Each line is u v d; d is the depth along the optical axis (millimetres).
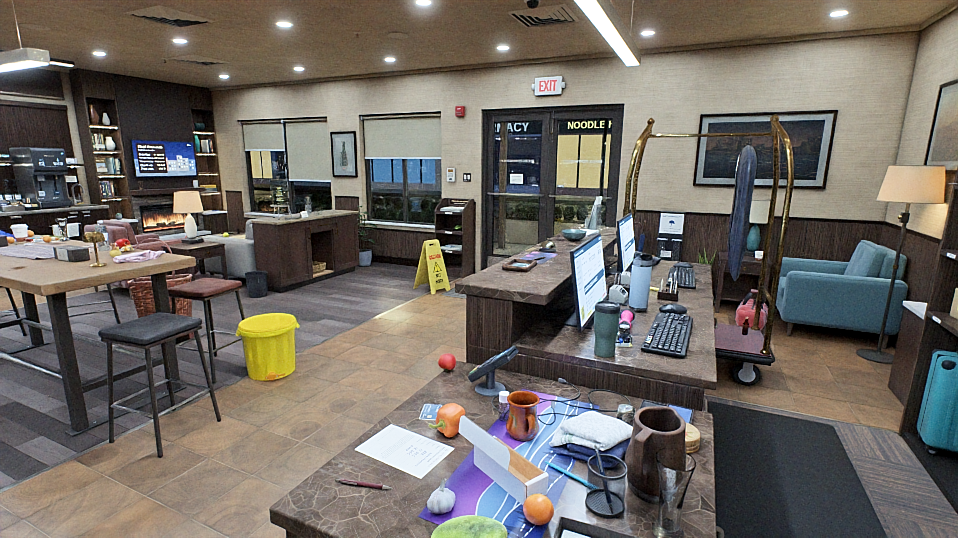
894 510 2134
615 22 1941
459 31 4506
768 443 2629
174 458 2466
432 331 4343
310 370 3515
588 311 1788
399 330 4363
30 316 3857
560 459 1181
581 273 1725
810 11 3840
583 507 1018
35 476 2316
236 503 2146
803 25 4228
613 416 1385
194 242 5478
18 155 5973
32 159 5850
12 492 2206
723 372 3534
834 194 4688
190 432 2706
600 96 5456
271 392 3177
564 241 2625
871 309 3951
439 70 6227
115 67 6394
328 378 3388
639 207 5504
